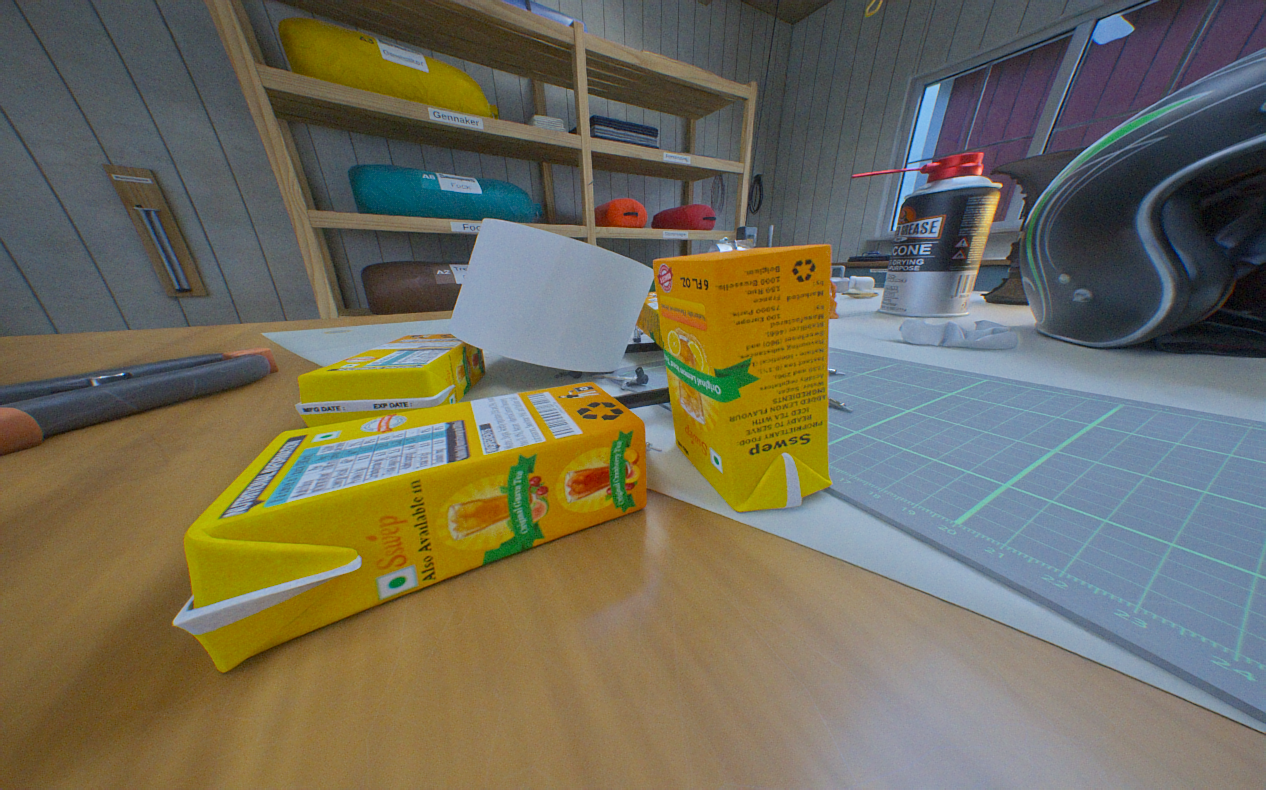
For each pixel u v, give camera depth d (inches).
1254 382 10.90
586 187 80.06
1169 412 8.69
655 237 92.26
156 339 18.52
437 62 66.93
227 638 3.48
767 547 4.78
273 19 70.49
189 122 67.97
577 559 4.62
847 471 6.20
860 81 115.94
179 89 67.03
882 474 6.13
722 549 4.74
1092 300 13.71
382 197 65.73
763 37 124.60
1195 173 11.61
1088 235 13.53
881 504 5.42
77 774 3.24
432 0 65.88
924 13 103.68
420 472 3.98
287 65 71.99
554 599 4.13
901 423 7.95
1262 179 15.67
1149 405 9.04
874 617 3.96
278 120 70.92
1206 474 6.46
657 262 5.82
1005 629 3.94
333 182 77.50
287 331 20.09
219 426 8.77
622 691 3.34
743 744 3.04
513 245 9.41
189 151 68.47
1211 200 16.32
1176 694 3.56
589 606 4.04
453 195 70.62
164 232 67.82
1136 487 6.03
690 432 6.21
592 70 85.91
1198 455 7.00
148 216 67.12
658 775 2.90
